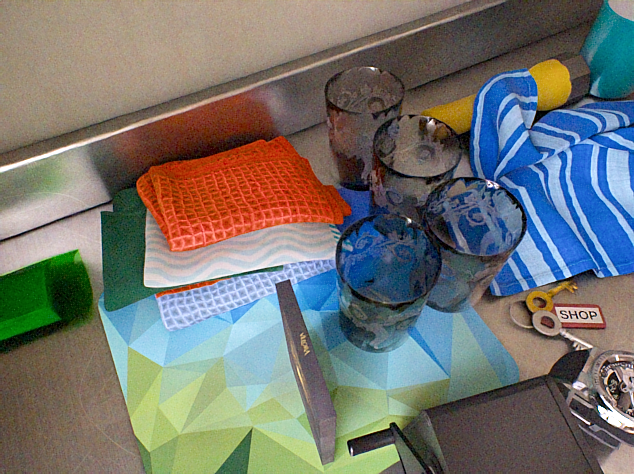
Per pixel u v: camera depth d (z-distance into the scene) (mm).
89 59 377
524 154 447
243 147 484
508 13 552
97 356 379
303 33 456
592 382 295
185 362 371
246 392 358
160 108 430
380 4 476
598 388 292
